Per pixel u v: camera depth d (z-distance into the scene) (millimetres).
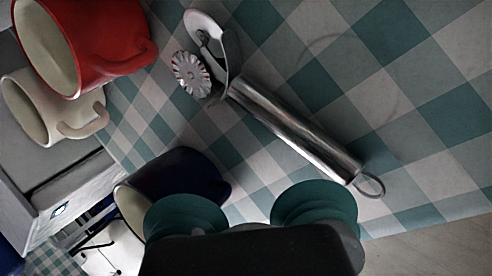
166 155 364
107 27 284
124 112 431
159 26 317
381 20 203
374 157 252
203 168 356
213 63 280
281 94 274
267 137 306
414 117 220
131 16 302
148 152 445
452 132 210
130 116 427
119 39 294
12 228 801
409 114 221
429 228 1130
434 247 1155
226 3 261
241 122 316
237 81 268
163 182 330
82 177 669
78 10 270
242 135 324
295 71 255
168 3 296
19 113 434
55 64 337
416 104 215
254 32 260
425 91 208
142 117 412
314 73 247
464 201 227
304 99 263
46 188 632
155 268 52
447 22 184
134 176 339
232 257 52
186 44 308
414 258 1228
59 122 387
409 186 246
